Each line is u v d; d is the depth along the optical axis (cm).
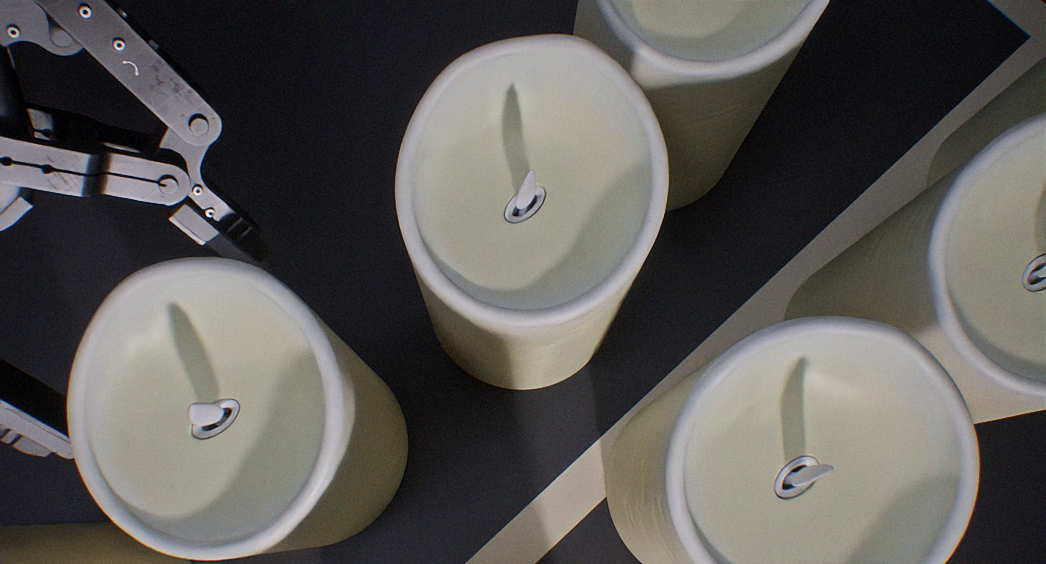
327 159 43.3
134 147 24.6
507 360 33.3
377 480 33.0
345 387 25.1
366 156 43.4
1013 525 38.8
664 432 26.4
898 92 44.1
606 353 40.8
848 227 42.3
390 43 44.9
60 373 40.7
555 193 28.5
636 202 27.5
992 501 39.1
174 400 26.9
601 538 38.7
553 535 38.7
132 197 23.3
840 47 44.8
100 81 44.4
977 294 27.6
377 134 43.7
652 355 40.8
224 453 26.5
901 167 43.1
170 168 23.4
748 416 26.5
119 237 42.3
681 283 41.6
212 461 26.4
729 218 42.5
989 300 27.5
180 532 25.8
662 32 30.0
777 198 42.7
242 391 26.9
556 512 39.0
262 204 42.7
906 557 25.0
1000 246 28.0
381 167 43.2
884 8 45.3
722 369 24.5
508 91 28.1
